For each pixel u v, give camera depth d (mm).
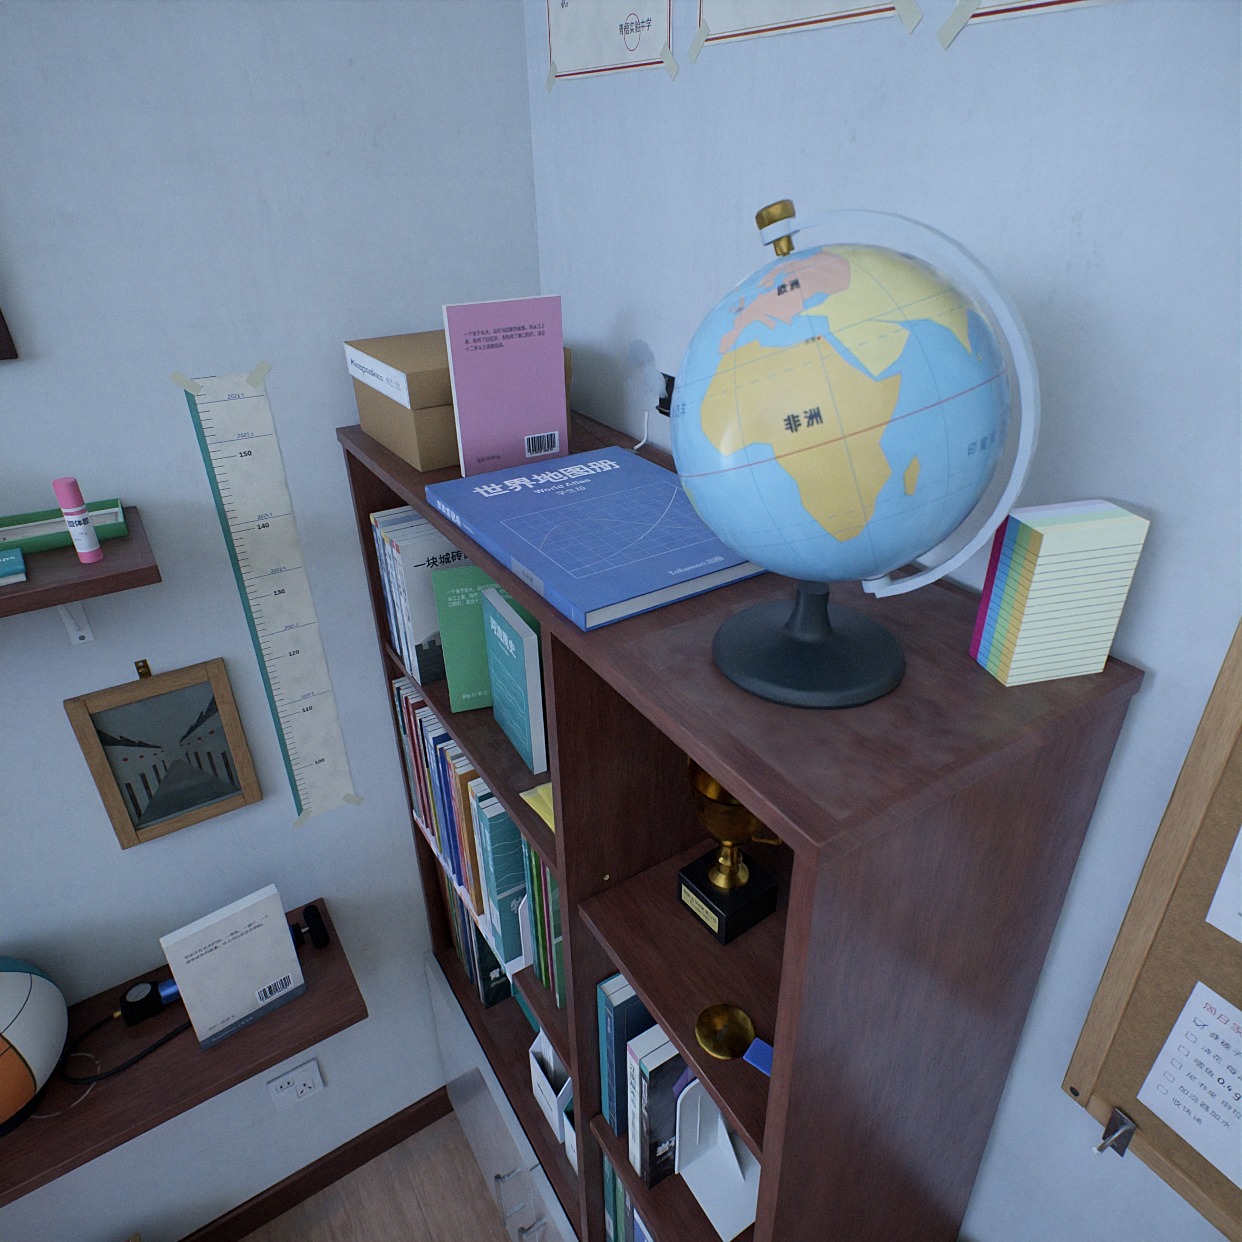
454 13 1011
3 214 869
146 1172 1468
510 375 909
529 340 903
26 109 848
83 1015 1247
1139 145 520
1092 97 535
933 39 612
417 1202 1690
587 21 947
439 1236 1639
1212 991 615
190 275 973
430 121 1043
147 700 1128
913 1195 786
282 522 1140
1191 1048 642
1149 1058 677
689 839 900
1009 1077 832
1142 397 555
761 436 441
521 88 1084
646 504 814
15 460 955
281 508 1131
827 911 478
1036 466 631
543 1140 1285
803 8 698
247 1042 1203
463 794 1101
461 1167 1744
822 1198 658
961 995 648
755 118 775
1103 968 703
